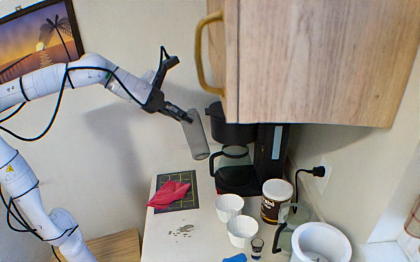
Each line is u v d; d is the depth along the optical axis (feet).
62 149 3.237
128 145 3.406
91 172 3.653
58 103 1.576
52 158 3.313
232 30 0.942
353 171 1.983
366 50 1.010
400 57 1.020
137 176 3.859
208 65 2.664
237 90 1.196
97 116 2.967
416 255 1.753
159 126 3.250
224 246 2.900
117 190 4.013
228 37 0.968
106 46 2.277
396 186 1.479
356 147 1.868
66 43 2.108
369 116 1.332
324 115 1.330
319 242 2.139
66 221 2.363
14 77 2.223
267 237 2.972
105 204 4.204
